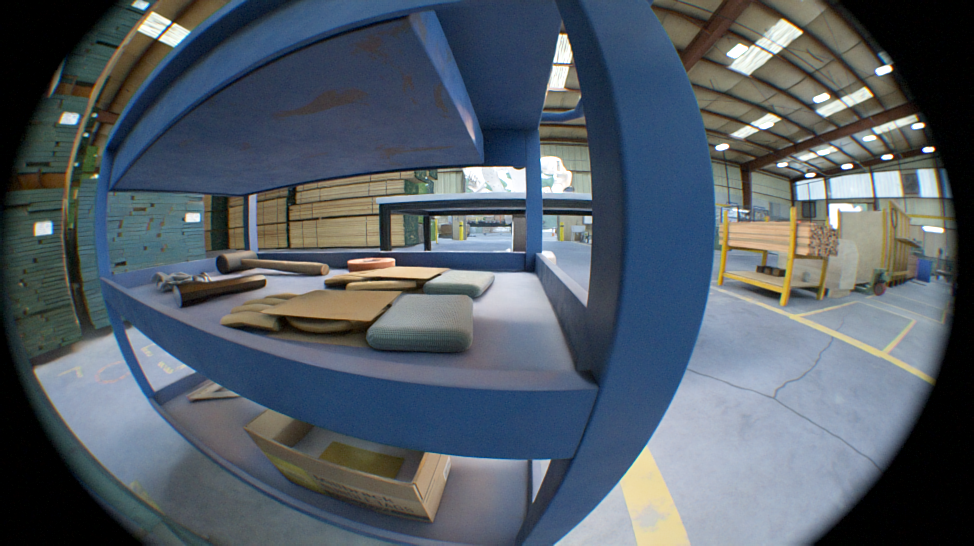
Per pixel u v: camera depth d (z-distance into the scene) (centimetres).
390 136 31.9
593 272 8.7
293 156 34.6
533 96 33.7
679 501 22.0
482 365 15.8
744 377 59.5
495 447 7.8
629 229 6.0
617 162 6.0
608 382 6.7
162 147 15.7
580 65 7.1
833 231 89.2
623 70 5.2
